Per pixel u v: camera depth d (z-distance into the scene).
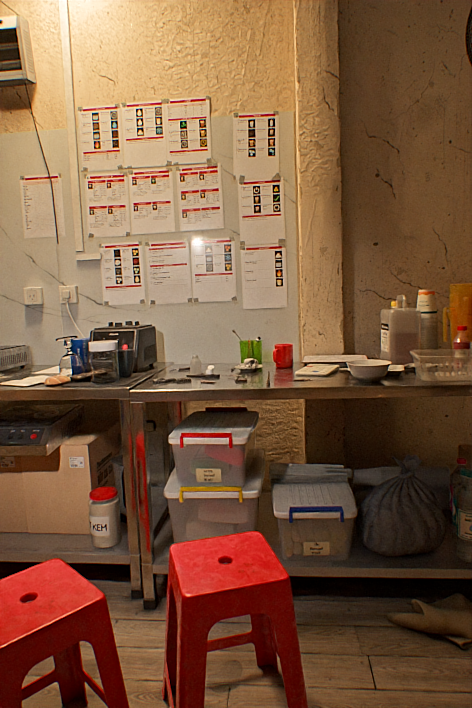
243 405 2.442
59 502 1.976
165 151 2.329
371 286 2.315
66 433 2.004
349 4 2.182
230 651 1.528
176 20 2.260
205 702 1.336
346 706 1.304
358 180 2.266
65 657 1.328
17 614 1.033
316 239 2.198
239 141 2.292
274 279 2.350
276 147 2.279
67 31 2.291
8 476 1.992
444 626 1.535
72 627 1.030
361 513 1.789
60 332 2.485
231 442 1.684
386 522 1.682
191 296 2.398
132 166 2.352
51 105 2.361
